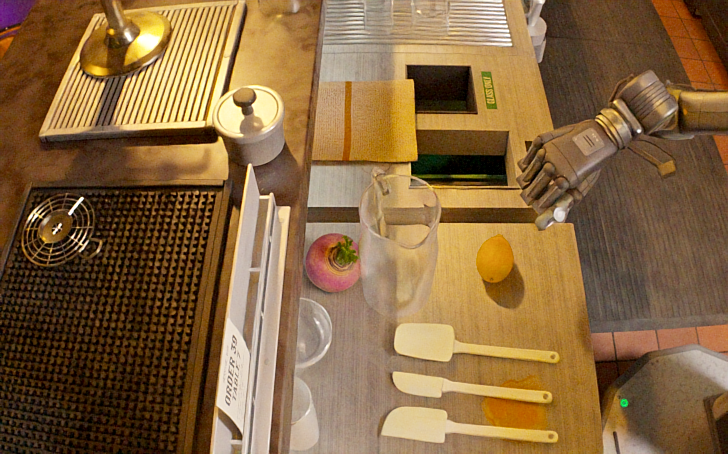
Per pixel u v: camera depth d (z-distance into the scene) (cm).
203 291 66.7
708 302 178.1
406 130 116.2
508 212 108.9
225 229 71.2
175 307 65.3
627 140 83.2
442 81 131.4
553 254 102.0
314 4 94.7
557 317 95.6
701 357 142.1
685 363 141.6
